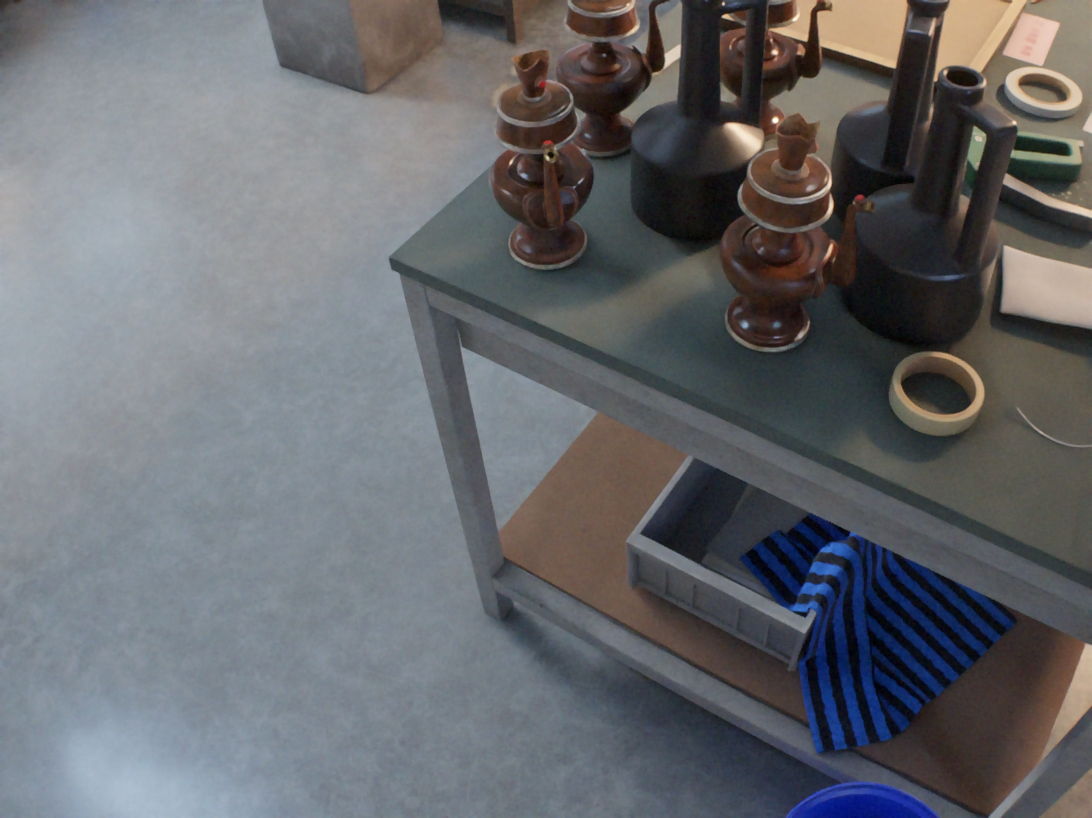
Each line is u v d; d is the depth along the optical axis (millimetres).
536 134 1003
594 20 1133
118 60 3242
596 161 1268
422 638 1803
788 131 898
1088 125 1274
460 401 1368
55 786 1639
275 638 1817
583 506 1763
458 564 1900
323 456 2085
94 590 1901
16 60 3332
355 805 1606
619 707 1695
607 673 1738
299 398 2192
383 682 1751
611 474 1803
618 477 1798
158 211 2666
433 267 1159
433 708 1714
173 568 1927
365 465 2064
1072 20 1455
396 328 2310
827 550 1506
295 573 1906
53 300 2464
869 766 1439
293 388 2213
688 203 1118
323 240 2530
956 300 988
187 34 3310
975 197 899
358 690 1743
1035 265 1091
